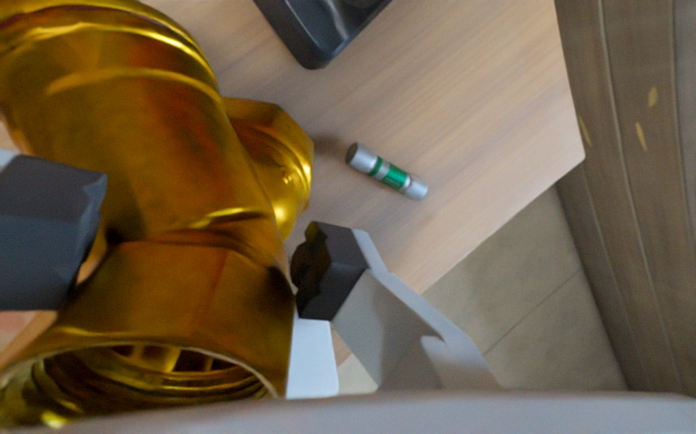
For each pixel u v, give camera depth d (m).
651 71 0.998
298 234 0.190
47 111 0.073
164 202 0.069
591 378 2.094
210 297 0.056
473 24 0.196
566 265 1.732
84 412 0.074
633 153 1.180
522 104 0.225
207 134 0.081
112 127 0.072
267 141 0.107
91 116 0.072
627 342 1.925
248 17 0.153
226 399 0.084
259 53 0.158
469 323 1.588
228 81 0.156
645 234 1.357
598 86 1.122
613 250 1.534
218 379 0.087
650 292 1.542
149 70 0.078
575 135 0.251
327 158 0.184
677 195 1.168
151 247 0.063
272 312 0.066
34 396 0.065
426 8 0.183
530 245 1.596
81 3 0.076
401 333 0.067
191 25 0.146
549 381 1.950
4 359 0.054
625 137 1.164
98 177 0.057
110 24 0.077
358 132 0.187
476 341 1.640
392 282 0.071
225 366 0.086
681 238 1.261
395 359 0.069
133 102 0.074
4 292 0.051
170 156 0.073
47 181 0.052
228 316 0.057
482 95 0.211
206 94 0.089
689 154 1.062
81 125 0.072
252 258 0.070
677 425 0.061
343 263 0.069
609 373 2.148
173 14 0.143
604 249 1.572
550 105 0.234
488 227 0.245
